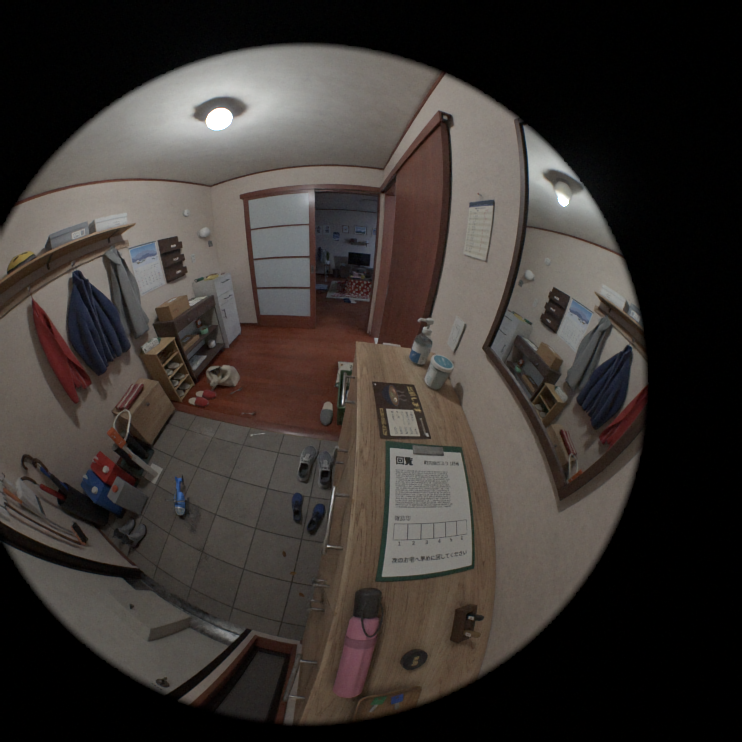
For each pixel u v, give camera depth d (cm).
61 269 42.5
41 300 35.0
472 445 39.7
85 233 43.0
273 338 273.1
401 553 24.3
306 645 24.5
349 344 257.2
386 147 71.9
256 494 118.5
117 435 87.3
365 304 381.2
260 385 200.4
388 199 141.7
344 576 22.7
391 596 18.1
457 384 55.0
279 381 204.3
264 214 185.1
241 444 148.7
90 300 73.7
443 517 27.8
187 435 152.8
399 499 32.7
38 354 41.8
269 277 247.6
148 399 133.0
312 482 125.6
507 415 29.4
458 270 49.7
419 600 16.0
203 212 169.3
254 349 252.9
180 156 60.5
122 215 64.1
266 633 45.3
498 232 23.8
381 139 60.9
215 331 235.3
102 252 72.5
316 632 22.1
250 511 109.0
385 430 46.3
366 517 31.1
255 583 72.2
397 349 74.3
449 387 57.1
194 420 165.7
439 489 32.7
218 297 210.4
